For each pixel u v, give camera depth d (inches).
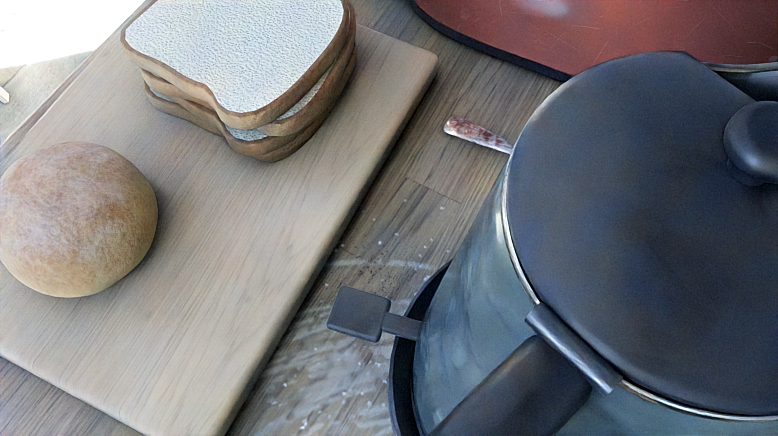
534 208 7.86
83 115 17.82
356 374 15.70
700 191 7.79
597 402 7.87
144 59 16.14
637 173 7.91
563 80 19.27
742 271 7.37
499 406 7.31
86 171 14.60
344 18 16.77
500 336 8.82
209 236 16.28
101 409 14.52
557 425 7.51
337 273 16.84
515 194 8.02
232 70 15.98
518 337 8.39
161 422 14.29
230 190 16.87
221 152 17.37
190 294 15.60
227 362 14.90
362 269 16.90
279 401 15.39
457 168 18.28
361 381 15.63
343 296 14.84
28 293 15.55
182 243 16.19
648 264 7.41
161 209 16.59
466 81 19.64
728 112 8.41
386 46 19.05
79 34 66.92
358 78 18.52
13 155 17.23
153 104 17.84
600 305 7.30
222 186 16.91
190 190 16.85
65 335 15.12
